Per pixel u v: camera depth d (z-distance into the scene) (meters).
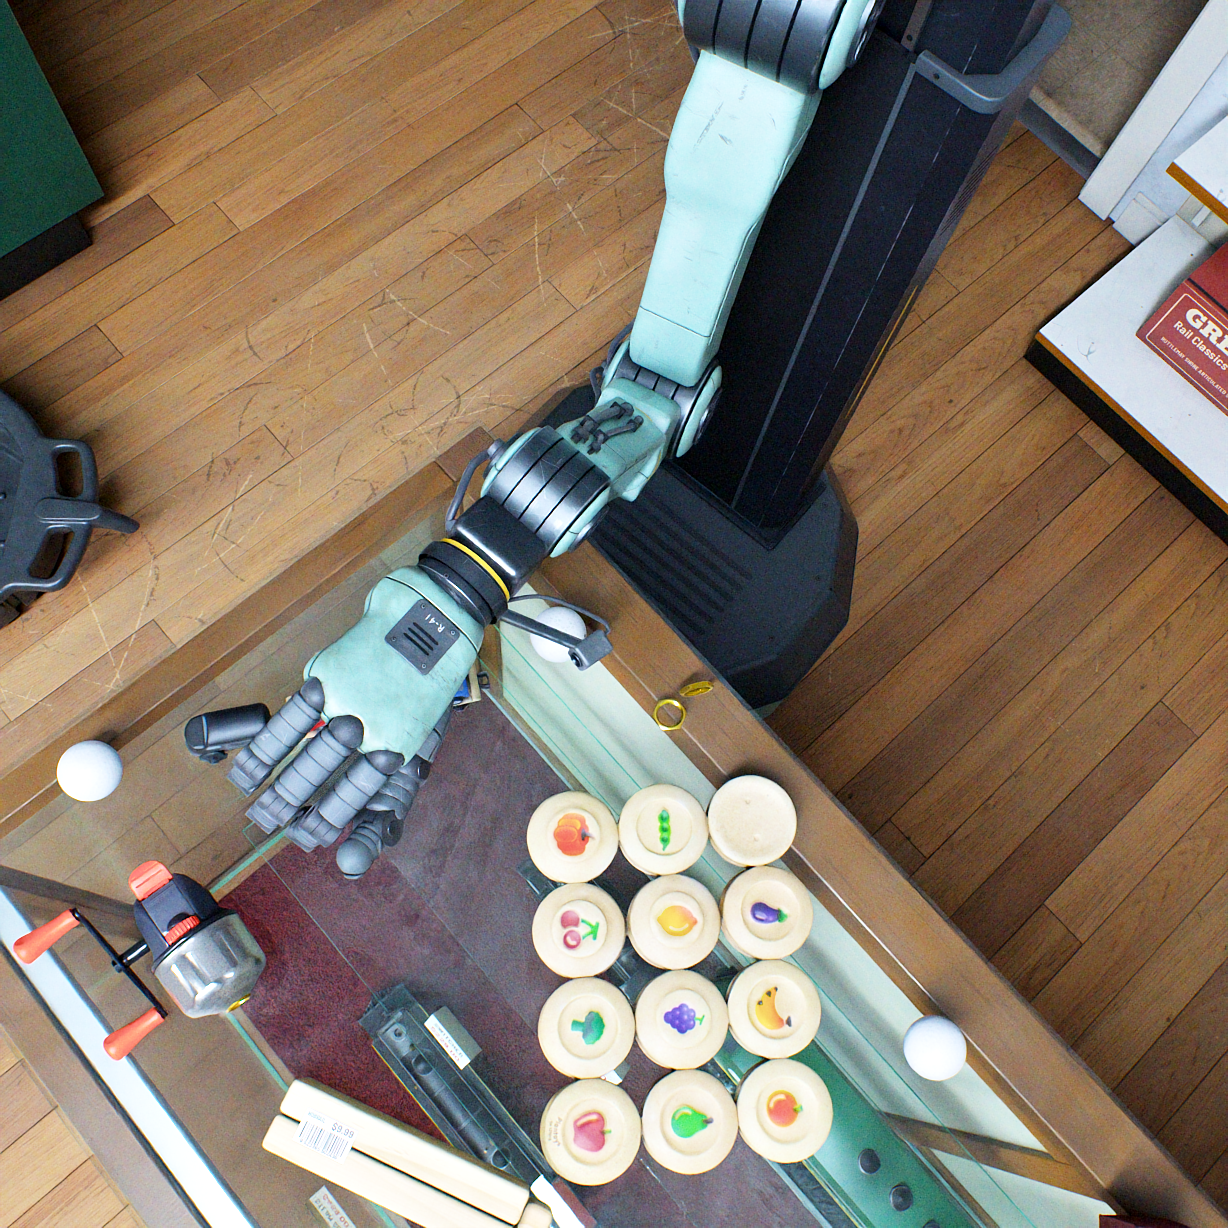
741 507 1.700
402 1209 0.752
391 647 0.709
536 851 0.860
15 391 1.991
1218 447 2.004
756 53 0.748
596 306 2.136
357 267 2.123
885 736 1.916
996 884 1.852
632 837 0.865
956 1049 0.814
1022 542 2.050
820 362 1.304
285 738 0.682
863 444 2.088
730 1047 0.991
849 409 1.437
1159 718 1.964
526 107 2.268
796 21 0.718
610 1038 0.820
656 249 0.935
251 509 1.956
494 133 2.242
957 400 2.132
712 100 0.818
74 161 1.915
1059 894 1.855
